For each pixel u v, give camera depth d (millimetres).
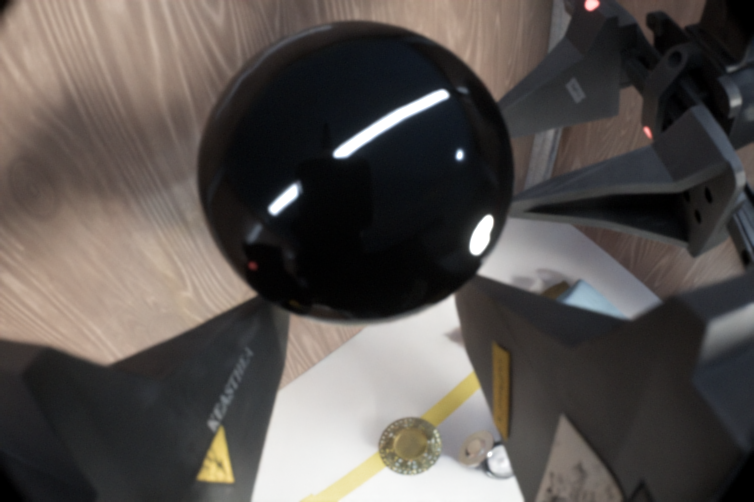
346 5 240
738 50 79
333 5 234
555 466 50
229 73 222
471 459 412
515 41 381
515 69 414
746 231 85
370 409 489
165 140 220
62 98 155
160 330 309
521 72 425
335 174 66
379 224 66
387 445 457
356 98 67
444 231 68
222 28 199
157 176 231
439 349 529
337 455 455
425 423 469
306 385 517
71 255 212
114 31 154
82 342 253
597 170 114
